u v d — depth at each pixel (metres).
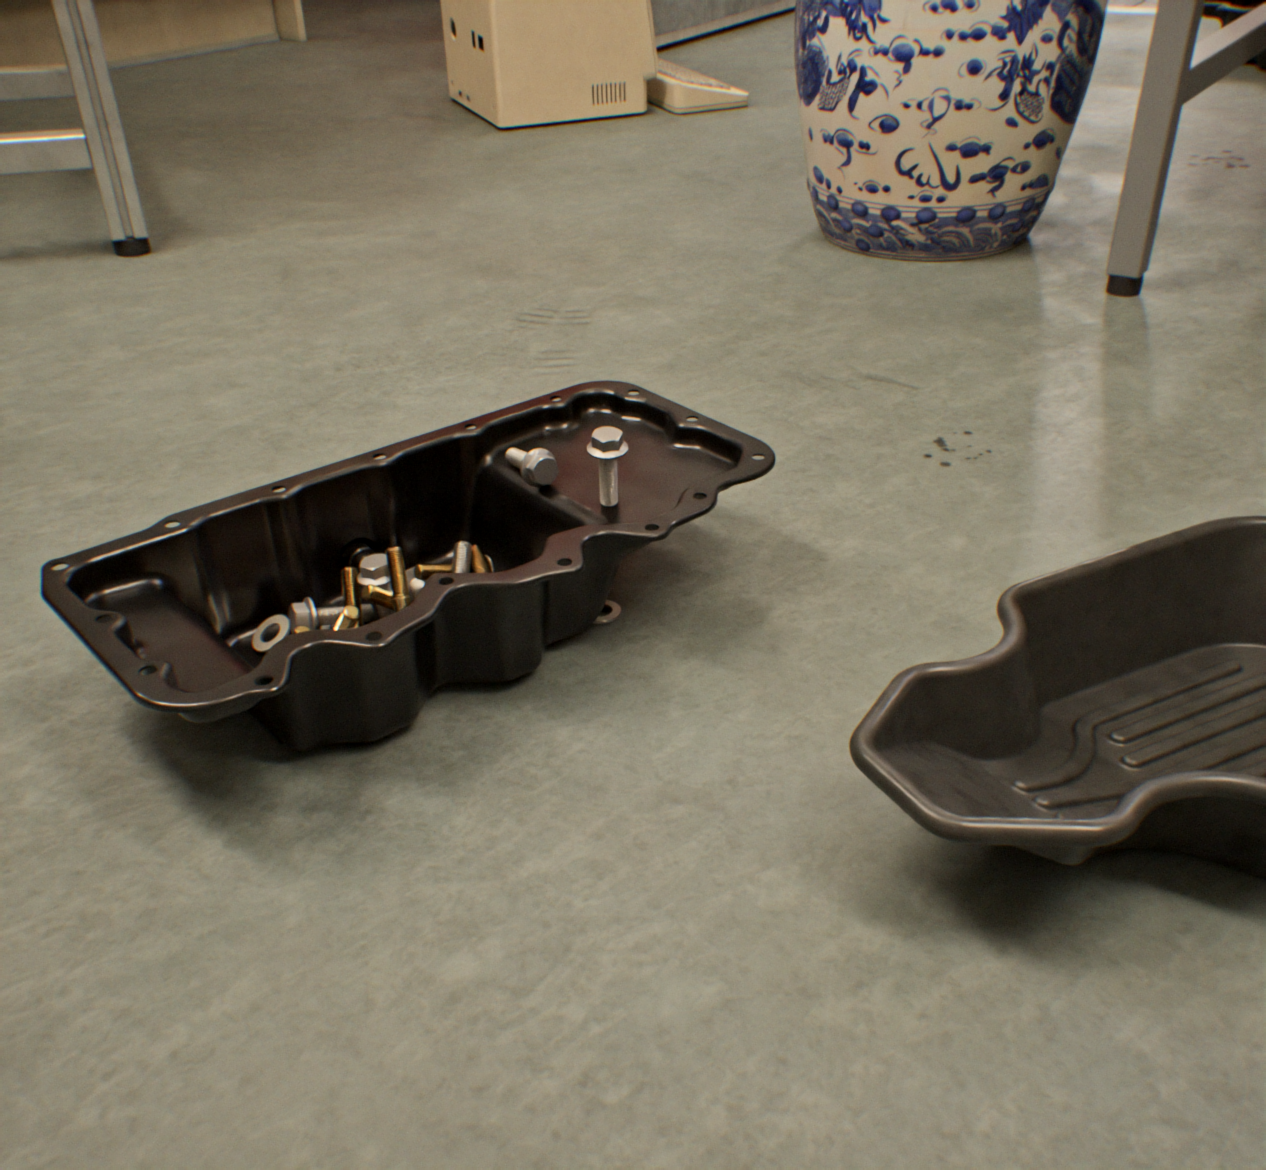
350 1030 0.587
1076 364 1.240
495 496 0.916
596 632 0.859
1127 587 0.787
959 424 1.131
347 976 0.613
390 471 0.879
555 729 0.770
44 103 2.339
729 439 0.897
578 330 1.350
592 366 1.264
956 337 1.309
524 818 0.704
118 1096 0.563
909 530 0.970
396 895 0.657
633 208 1.741
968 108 1.392
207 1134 0.545
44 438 1.137
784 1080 0.560
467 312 1.402
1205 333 1.299
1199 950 0.620
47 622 0.883
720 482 0.839
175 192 1.833
